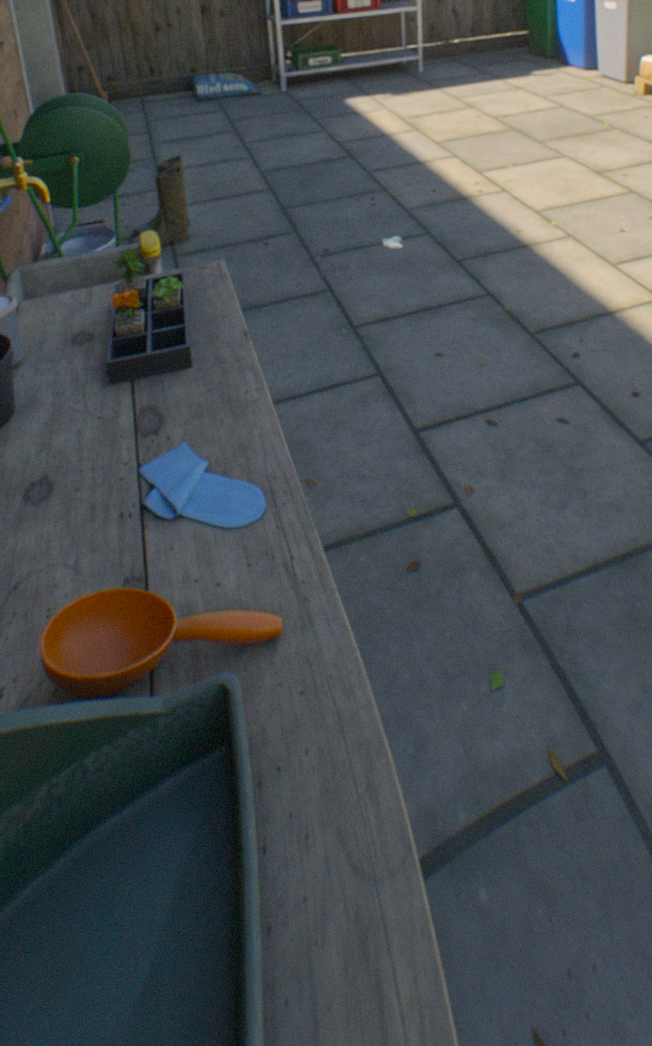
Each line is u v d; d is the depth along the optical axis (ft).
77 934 1.913
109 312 4.444
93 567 2.723
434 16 23.283
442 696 4.934
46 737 1.904
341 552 6.039
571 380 7.975
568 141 15.330
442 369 8.271
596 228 11.420
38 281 7.233
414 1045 1.793
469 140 15.712
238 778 1.876
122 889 1.941
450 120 17.158
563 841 4.367
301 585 2.606
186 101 20.141
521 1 24.198
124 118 18.827
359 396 7.904
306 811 2.023
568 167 13.923
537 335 8.797
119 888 1.943
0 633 2.519
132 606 2.462
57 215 13.056
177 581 2.648
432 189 13.226
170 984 1.839
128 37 20.362
